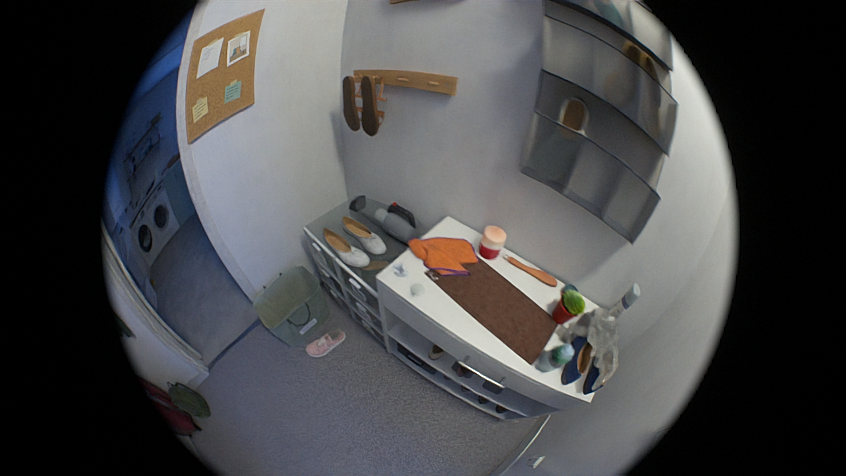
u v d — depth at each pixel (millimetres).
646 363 261
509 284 645
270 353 988
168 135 871
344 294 1084
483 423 822
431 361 832
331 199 1209
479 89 535
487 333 534
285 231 1034
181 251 1304
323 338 1072
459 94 582
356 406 875
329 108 890
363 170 1070
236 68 365
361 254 877
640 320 436
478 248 741
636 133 272
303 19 436
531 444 565
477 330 541
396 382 1017
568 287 631
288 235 1062
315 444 602
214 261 1367
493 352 494
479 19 374
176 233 1459
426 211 942
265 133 693
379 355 1128
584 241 553
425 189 882
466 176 733
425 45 530
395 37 559
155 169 823
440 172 793
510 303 597
